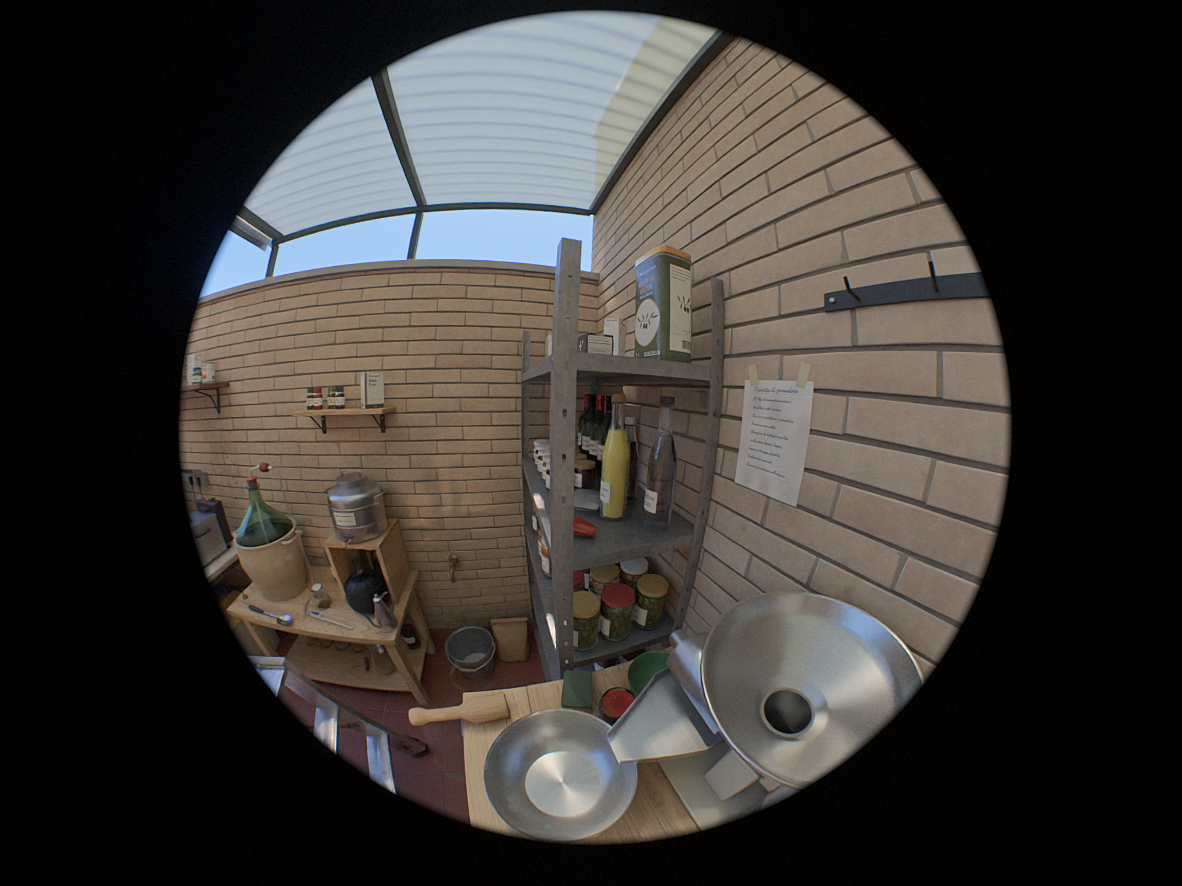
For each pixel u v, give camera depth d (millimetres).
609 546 527
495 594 1297
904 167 117
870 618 193
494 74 379
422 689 801
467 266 1016
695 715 274
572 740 310
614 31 261
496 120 577
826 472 323
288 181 414
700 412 620
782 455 401
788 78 185
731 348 512
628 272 937
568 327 413
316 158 404
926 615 138
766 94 247
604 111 598
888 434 233
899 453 217
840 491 298
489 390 1158
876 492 247
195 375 429
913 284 171
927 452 182
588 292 1241
